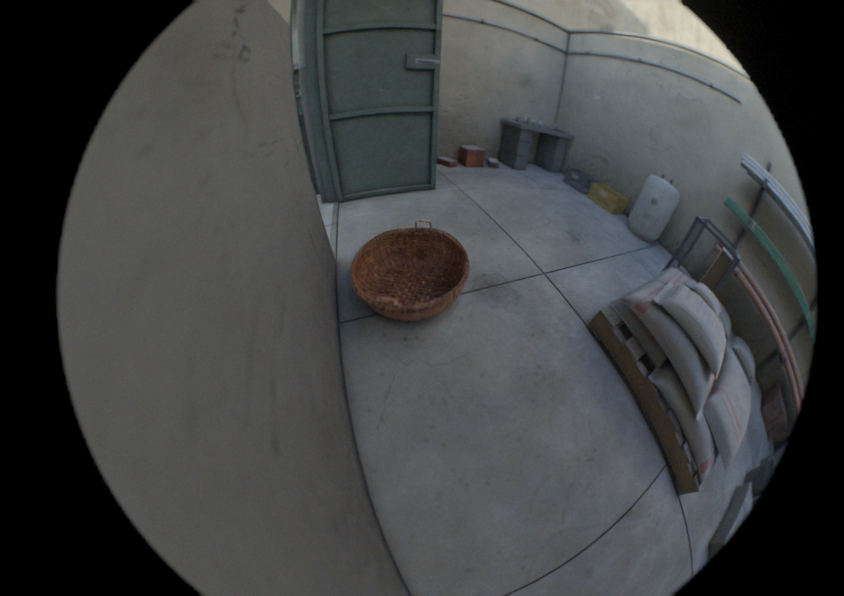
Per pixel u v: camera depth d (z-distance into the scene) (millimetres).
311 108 1039
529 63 1661
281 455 214
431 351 805
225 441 127
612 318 768
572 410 643
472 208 1588
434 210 1538
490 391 706
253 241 296
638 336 697
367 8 567
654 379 557
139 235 64
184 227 128
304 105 1020
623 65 977
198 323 145
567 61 1593
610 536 287
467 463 545
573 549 296
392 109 1215
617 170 1836
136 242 62
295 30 781
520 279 1090
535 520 401
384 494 469
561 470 505
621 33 645
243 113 212
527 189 1995
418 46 900
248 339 240
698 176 904
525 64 1672
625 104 1296
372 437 587
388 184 1686
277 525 121
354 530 275
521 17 1112
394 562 317
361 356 776
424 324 885
